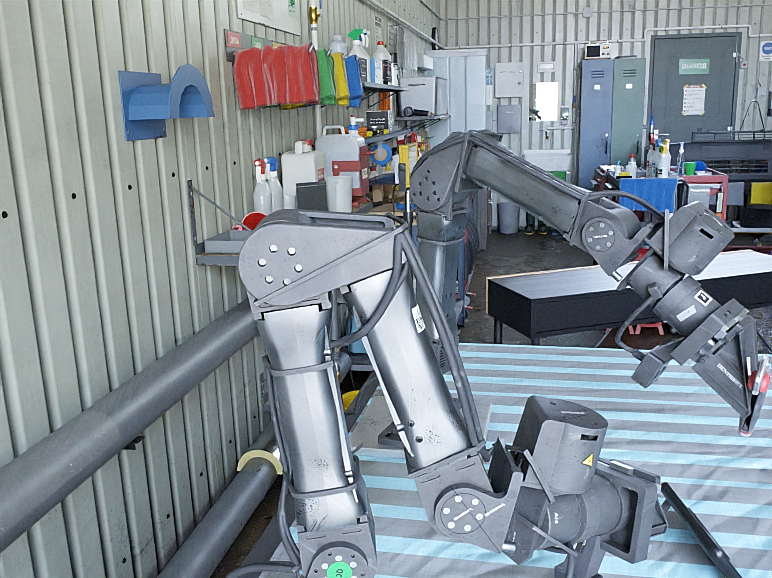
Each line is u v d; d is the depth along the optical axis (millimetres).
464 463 608
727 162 7894
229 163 2438
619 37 7792
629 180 4614
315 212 611
